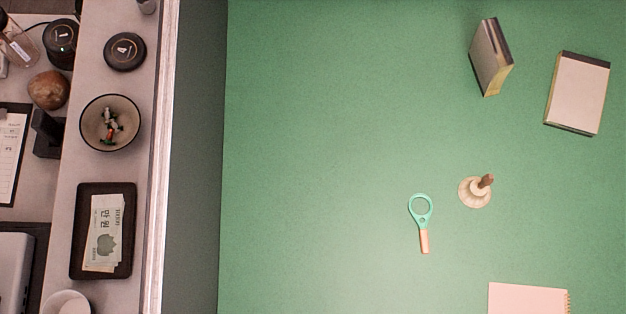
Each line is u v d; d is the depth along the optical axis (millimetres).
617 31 1832
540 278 1643
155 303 907
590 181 1712
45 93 1667
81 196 1479
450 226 1682
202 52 1415
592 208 1692
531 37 1829
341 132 1755
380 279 1645
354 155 1737
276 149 1744
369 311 1624
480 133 1751
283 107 1777
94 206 1472
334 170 1726
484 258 1658
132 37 1578
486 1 1862
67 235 1460
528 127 1755
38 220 1633
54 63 1734
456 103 1776
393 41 1829
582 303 1625
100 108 1513
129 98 1492
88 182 1478
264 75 1804
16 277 1423
